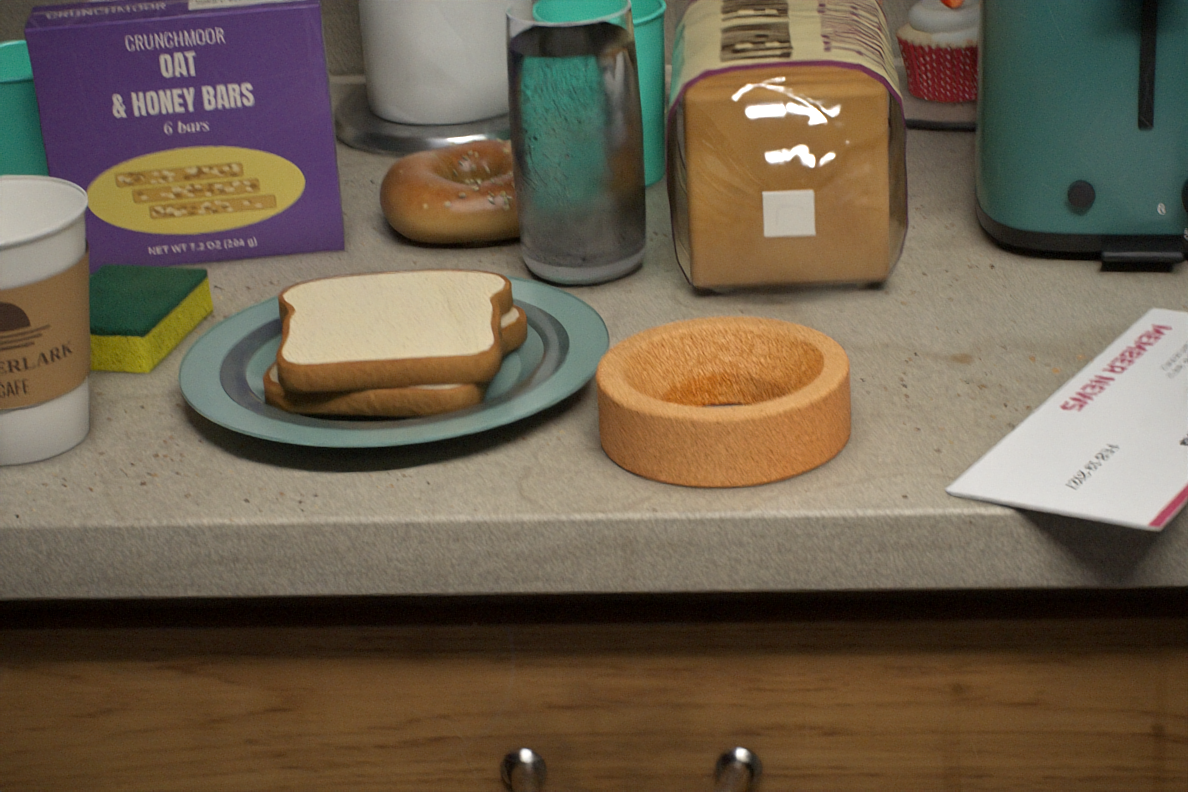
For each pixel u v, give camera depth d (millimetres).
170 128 1287
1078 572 1019
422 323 1133
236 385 1133
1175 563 1014
